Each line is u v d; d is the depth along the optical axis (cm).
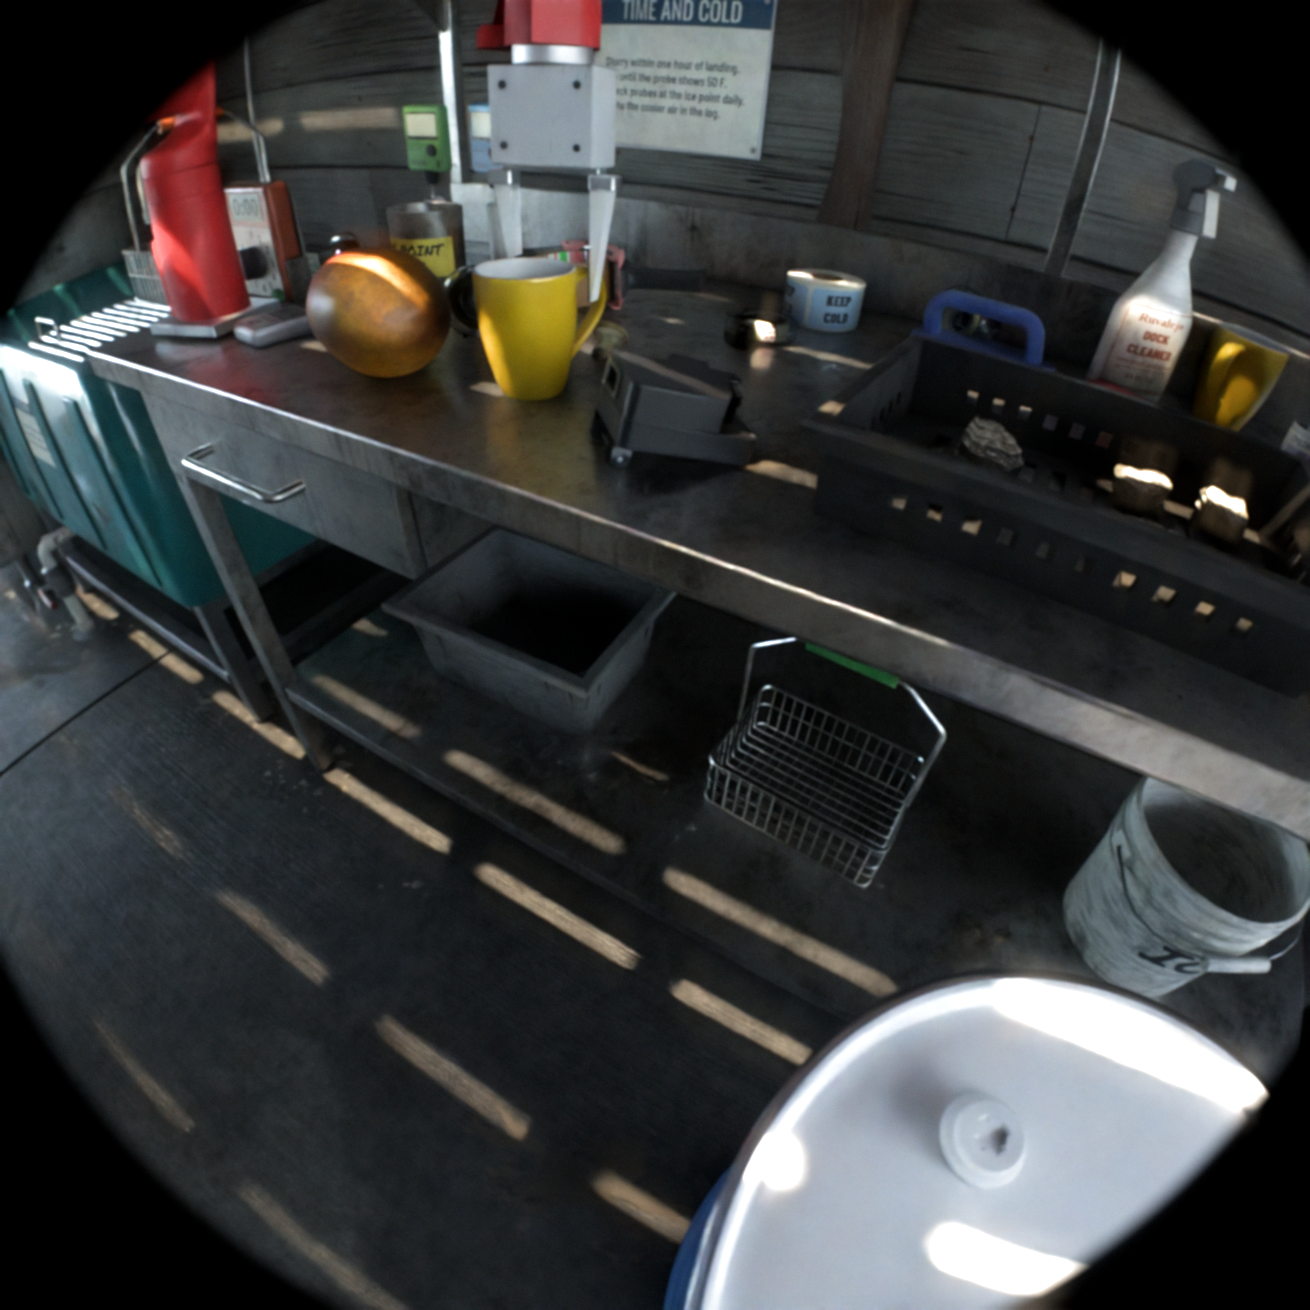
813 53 80.2
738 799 99.8
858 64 77.8
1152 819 84.9
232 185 72.1
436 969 101.4
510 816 95.3
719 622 131.1
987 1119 30.8
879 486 41.5
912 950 83.3
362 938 104.1
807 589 38.9
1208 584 32.3
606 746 106.0
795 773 104.1
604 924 109.1
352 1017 94.6
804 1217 28.5
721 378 49.8
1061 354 79.9
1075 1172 29.8
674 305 84.3
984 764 107.4
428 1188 78.6
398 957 102.3
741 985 102.7
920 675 38.0
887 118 81.2
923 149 81.5
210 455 72.4
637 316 79.5
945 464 37.2
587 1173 81.8
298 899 108.0
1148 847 68.7
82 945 96.4
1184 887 64.4
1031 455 54.8
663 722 110.5
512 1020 96.5
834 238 85.4
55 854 108.0
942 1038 35.6
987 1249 27.2
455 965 102.2
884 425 53.6
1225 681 34.9
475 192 106.9
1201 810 81.0
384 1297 67.3
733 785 101.7
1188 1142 30.3
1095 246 78.2
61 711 133.8
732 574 40.5
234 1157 77.5
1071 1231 27.4
